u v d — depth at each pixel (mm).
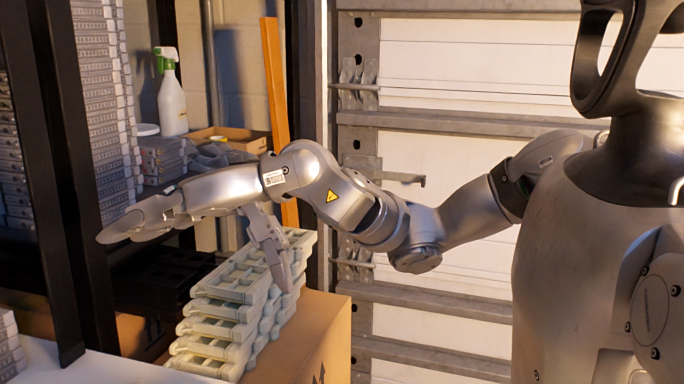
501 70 1298
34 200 656
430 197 1460
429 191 1456
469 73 1323
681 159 353
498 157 1372
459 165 1409
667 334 258
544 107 1303
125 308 877
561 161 462
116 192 841
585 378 347
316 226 1632
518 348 449
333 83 1480
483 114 1336
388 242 542
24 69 624
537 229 417
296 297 1027
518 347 449
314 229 1637
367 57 1384
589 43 407
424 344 1585
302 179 486
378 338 1626
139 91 1520
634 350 290
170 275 876
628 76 334
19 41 614
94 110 779
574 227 364
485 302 1484
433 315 1564
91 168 741
